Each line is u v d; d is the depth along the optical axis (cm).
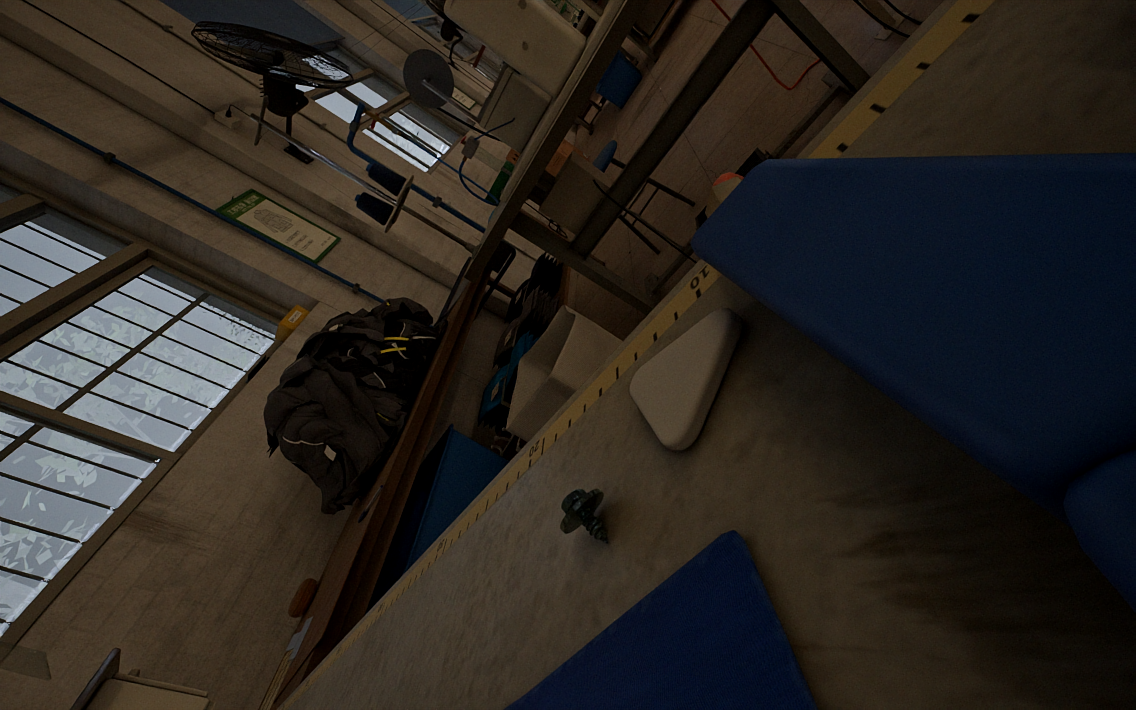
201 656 129.4
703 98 142.4
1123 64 6.8
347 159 331.4
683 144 268.4
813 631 6.7
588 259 178.2
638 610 9.7
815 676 6.4
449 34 551.1
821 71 171.2
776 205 8.7
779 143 172.7
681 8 483.5
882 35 148.0
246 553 150.2
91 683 27.3
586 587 12.0
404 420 136.9
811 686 6.4
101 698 28.0
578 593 12.2
